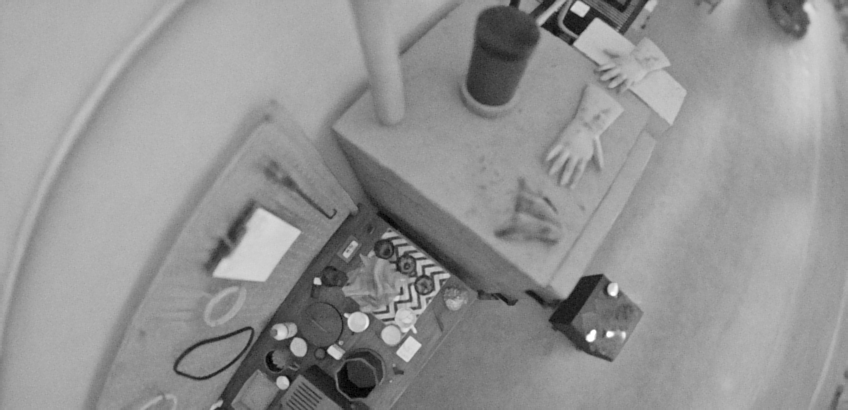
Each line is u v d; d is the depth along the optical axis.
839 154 2.533
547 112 0.912
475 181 0.893
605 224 0.948
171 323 0.731
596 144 0.877
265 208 0.788
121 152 0.412
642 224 2.379
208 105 0.532
